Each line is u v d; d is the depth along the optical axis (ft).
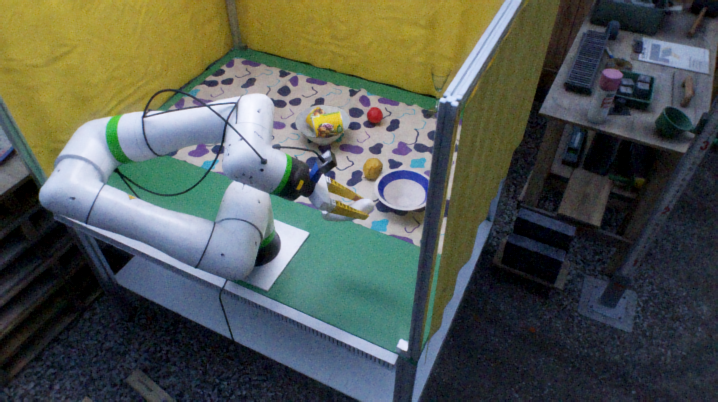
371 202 4.471
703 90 7.204
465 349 7.304
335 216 4.647
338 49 7.418
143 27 6.466
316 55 7.653
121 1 6.034
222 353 7.312
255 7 7.617
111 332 7.567
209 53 7.771
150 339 7.481
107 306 7.878
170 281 7.221
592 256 8.439
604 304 7.763
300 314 4.837
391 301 4.913
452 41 6.543
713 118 5.406
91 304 7.905
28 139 5.547
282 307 4.892
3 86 5.142
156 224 4.164
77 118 6.025
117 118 4.327
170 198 5.895
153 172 6.201
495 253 8.037
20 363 7.170
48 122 5.684
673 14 8.748
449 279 4.223
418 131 6.680
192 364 7.208
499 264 7.885
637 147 8.874
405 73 7.183
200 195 5.923
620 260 7.912
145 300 7.948
